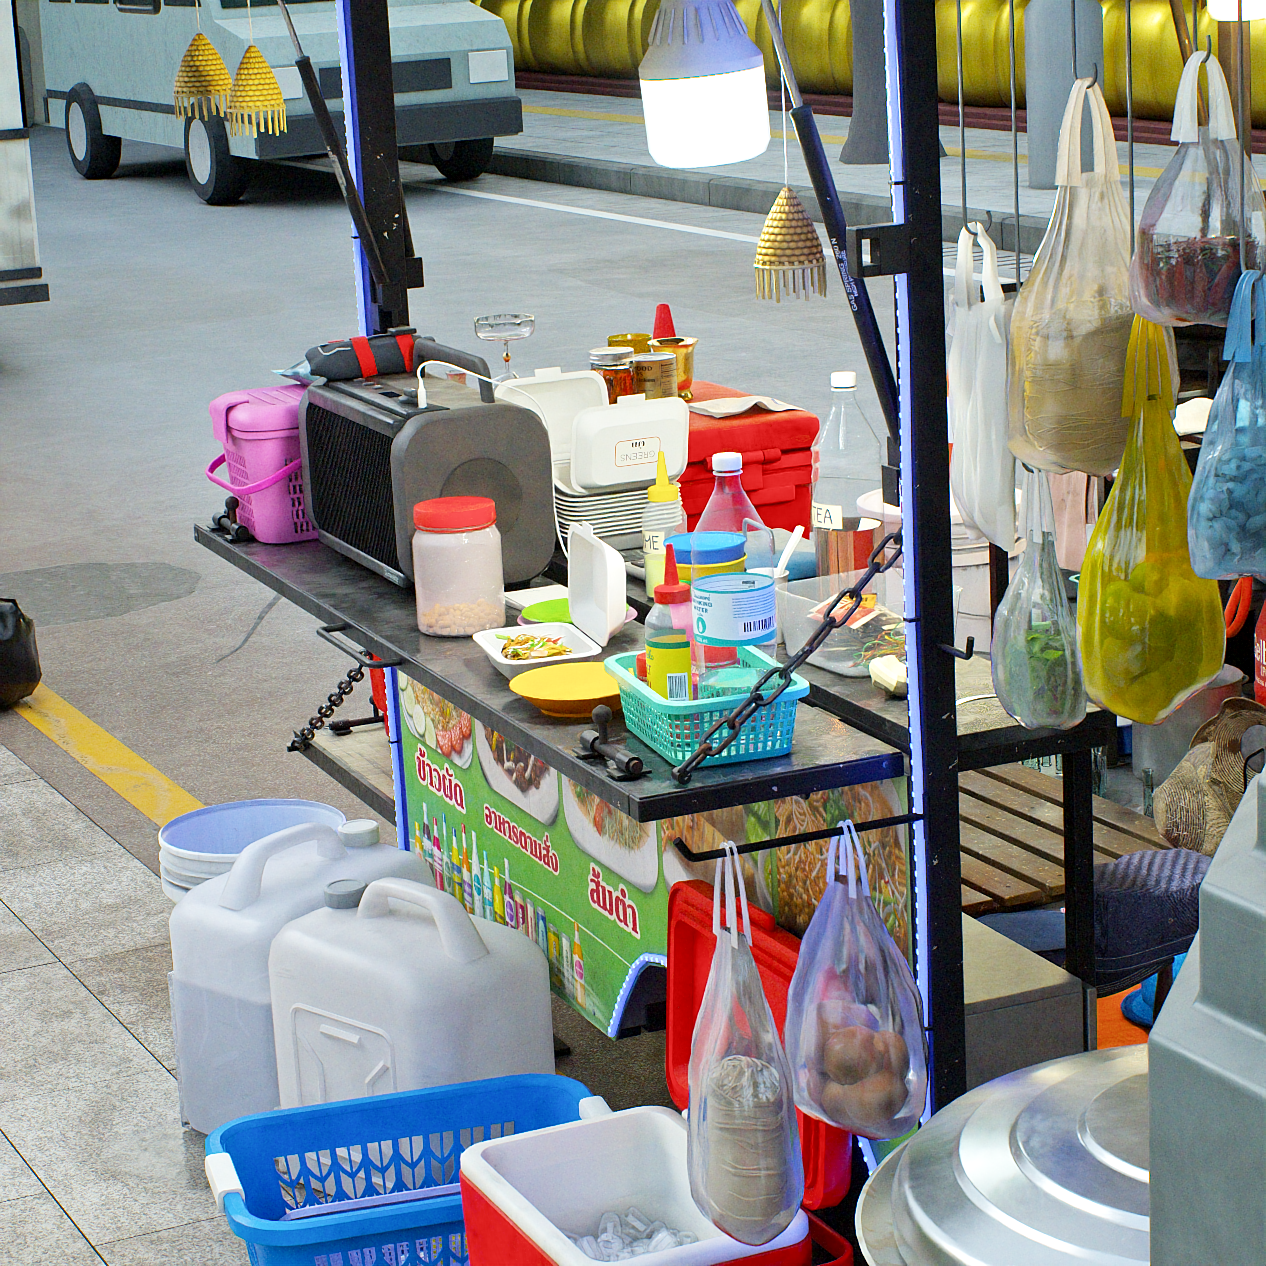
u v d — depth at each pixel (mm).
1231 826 1043
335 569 4289
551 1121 4194
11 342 13392
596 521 4257
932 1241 2033
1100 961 3640
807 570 3816
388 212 4696
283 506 4454
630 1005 4175
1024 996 3422
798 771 3218
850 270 3091
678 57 3157
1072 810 3432
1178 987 1034
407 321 4742
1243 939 971
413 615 3992
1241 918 971
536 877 4387
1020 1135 2117
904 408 3139
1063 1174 2049
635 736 3374
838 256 3131
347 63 4651
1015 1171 2076
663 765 3259
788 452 5177
